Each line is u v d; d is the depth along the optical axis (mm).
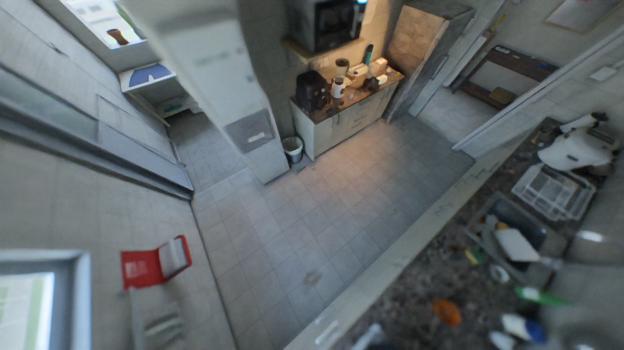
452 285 936
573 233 824
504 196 1206
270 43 1274
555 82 1442
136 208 1310
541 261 994
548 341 756
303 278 1672
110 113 1690
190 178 2261
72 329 722
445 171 2311
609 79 1299
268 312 1537
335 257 1768
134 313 856
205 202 2085
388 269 1236
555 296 782
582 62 1293
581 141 1172
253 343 1431
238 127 1242
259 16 1108
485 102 3069
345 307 1187
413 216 1990
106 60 2168
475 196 1210
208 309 1379
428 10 1604
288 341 1437
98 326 754
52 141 1000
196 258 1604
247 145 1444
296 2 1028
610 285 773
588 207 1166
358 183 2218
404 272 969
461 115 2891
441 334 832
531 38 2312
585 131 1289
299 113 1809
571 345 636
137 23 613
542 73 2238
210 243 1841
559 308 827
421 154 2461
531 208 1163
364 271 1564
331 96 1665
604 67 1278
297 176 2274
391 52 2055
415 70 1935
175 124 2791
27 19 1416
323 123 1758
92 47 2029
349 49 1799
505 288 928
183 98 2817
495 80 2818
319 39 1083
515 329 804
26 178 823
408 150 2500
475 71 2926
